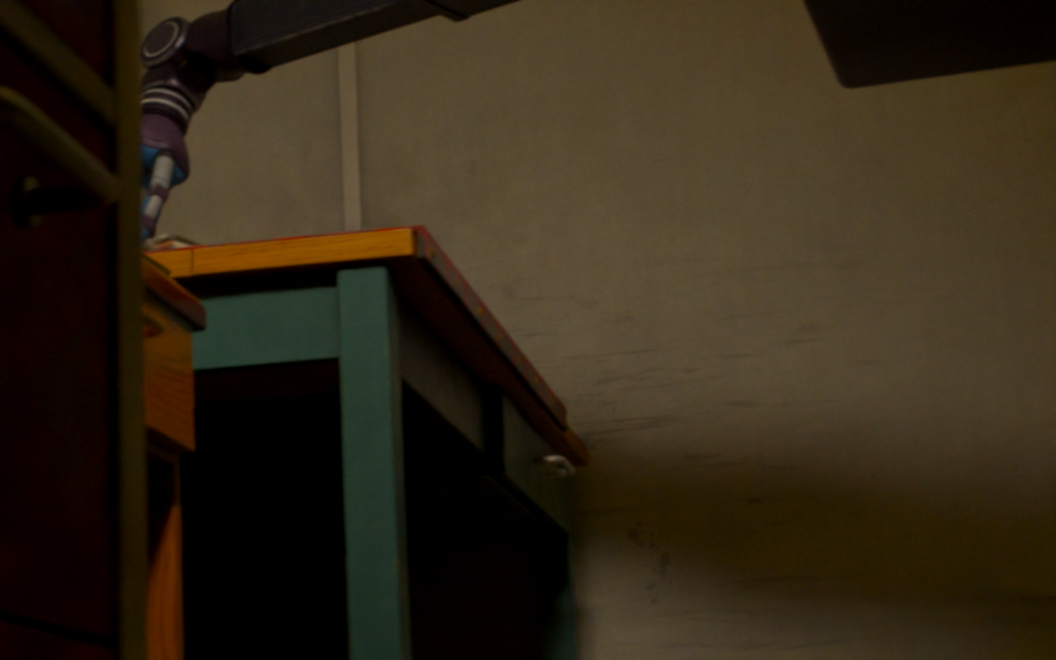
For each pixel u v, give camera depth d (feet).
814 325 10.096
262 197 10.672
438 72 10.662
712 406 10.092
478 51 10.651
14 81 2.981
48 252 3.048
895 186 10.173
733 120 10.368
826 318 10.094
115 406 3.254
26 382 2.927
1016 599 9.688
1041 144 10.104
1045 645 9.627
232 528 9.102
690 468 10.048
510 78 10.595
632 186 10.380
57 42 3.128
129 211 3.371
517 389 8.393
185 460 8.390
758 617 9.854
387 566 6.341
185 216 10.716
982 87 10.206
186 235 10.694
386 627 6.304
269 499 8.461
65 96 3.200
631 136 10.433
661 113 10.433
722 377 10.114
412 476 8.231
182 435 6.152
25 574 2.866
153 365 5.956
